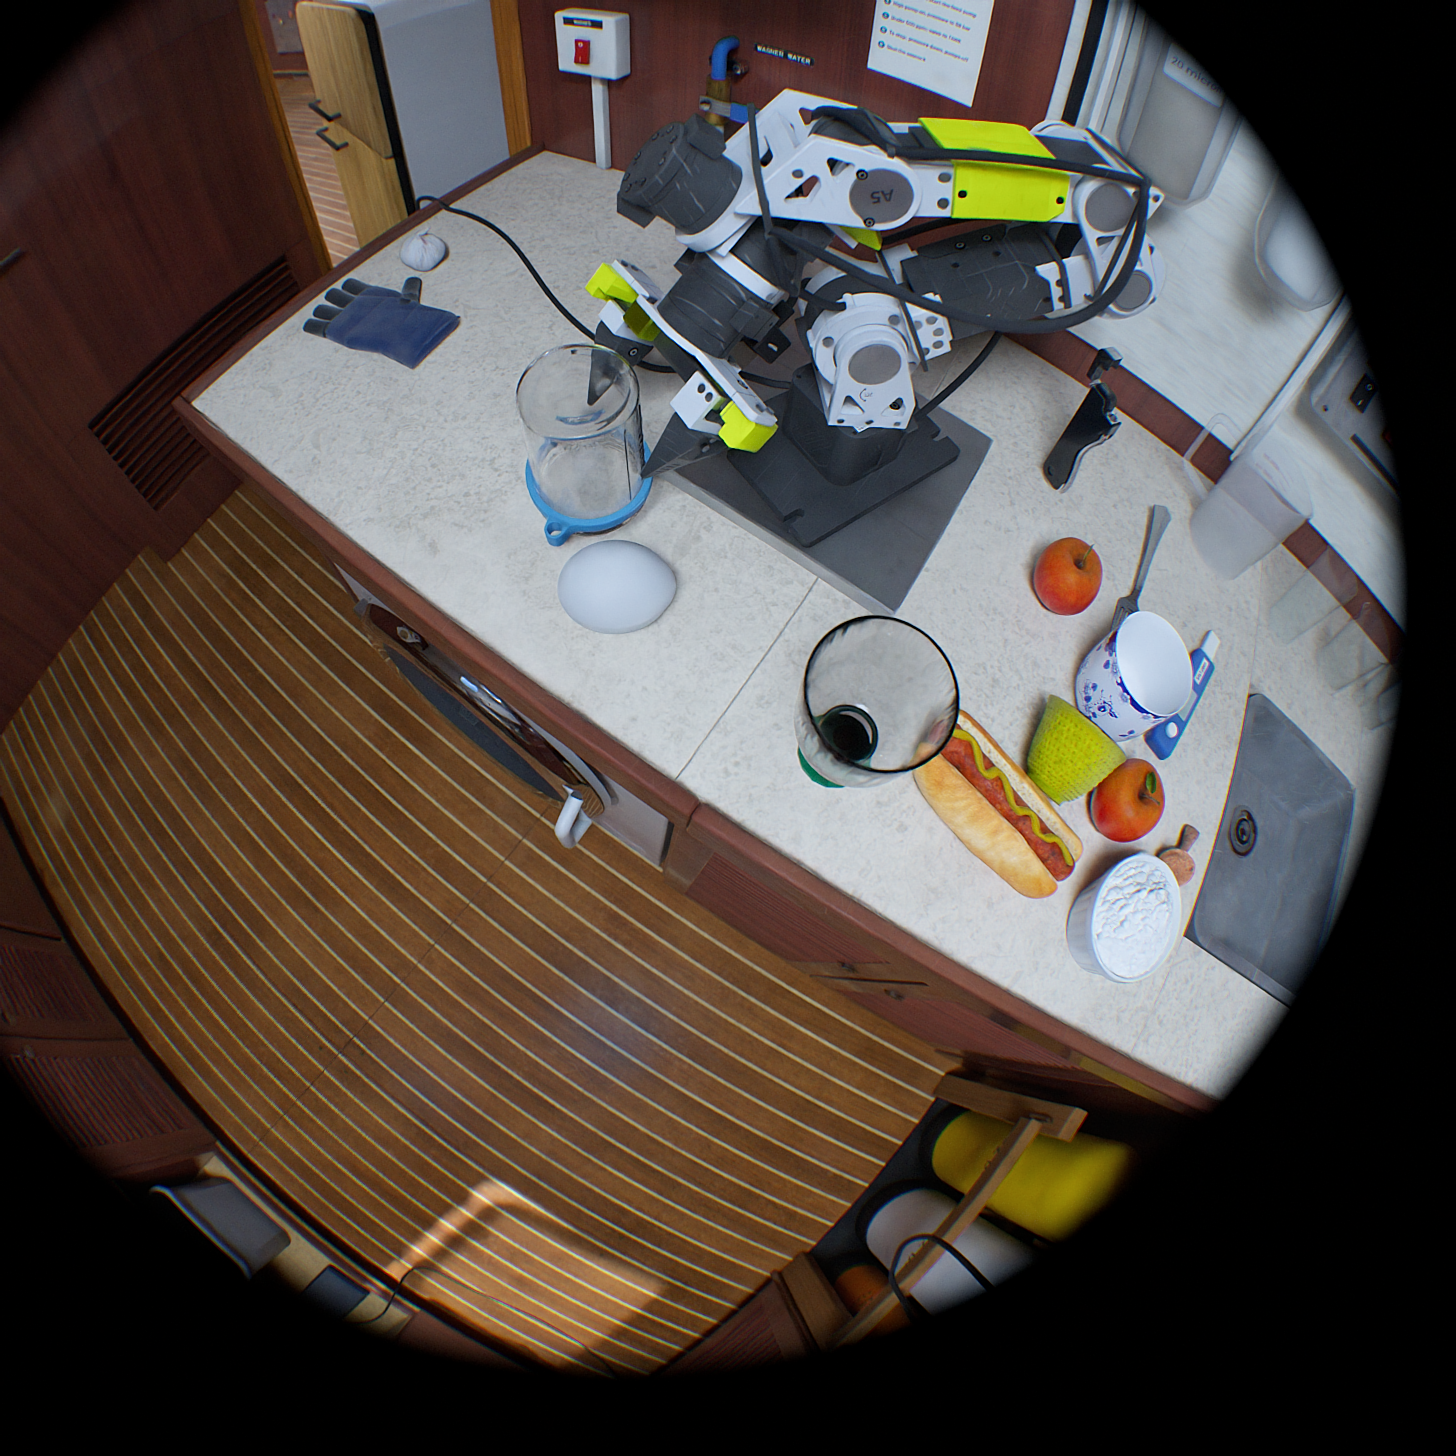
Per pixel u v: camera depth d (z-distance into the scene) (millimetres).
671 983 1162
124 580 1602
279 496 556
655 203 346
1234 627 488
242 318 1552
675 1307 796
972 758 409
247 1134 962
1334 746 415
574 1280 838
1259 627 486
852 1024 1101
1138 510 552
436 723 1414
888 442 510
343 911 1225
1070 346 612
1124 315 370
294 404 629
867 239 372
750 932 1065
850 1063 1062
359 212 1637
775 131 329
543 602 519
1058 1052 358
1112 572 520
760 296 390
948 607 509
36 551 1306
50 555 1354
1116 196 278
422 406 617
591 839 1299
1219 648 479
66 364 1058
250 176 1191
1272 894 437
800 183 314
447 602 521
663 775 442
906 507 532
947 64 457
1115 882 354
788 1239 873
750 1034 1107
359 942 1196
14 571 1260
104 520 1477
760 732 469
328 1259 762
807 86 575
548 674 493
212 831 1292
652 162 336
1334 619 483
